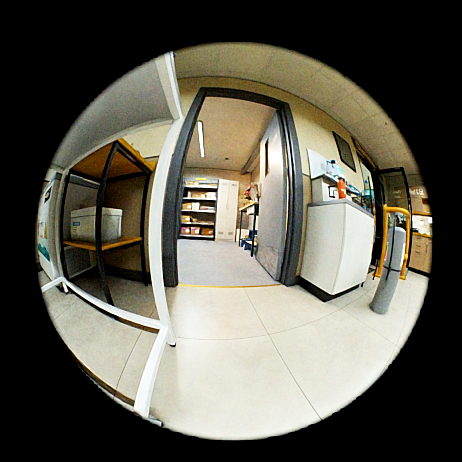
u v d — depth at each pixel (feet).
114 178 2.138
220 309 2.303
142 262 2.577
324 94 1.708
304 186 3.205
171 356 1.010
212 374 0.868
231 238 13.104
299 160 3.049
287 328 1.722
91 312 0.963
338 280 2.109
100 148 0.809
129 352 0.768
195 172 13.174
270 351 1.260
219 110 4.529
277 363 1.025
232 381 0.785
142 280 2.781
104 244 1.330
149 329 1.361
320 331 1.467
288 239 3.495
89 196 1.750
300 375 0.739
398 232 0.971
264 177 5.580
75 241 1.068
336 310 1.937
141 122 0.776
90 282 1.742
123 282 2.472
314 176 3.174
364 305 1.718
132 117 0.611
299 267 3.474
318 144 3.138
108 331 0.879
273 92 2.558
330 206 2.389
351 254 2.109
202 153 9.656
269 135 4.422
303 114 2.890
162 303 1.090
